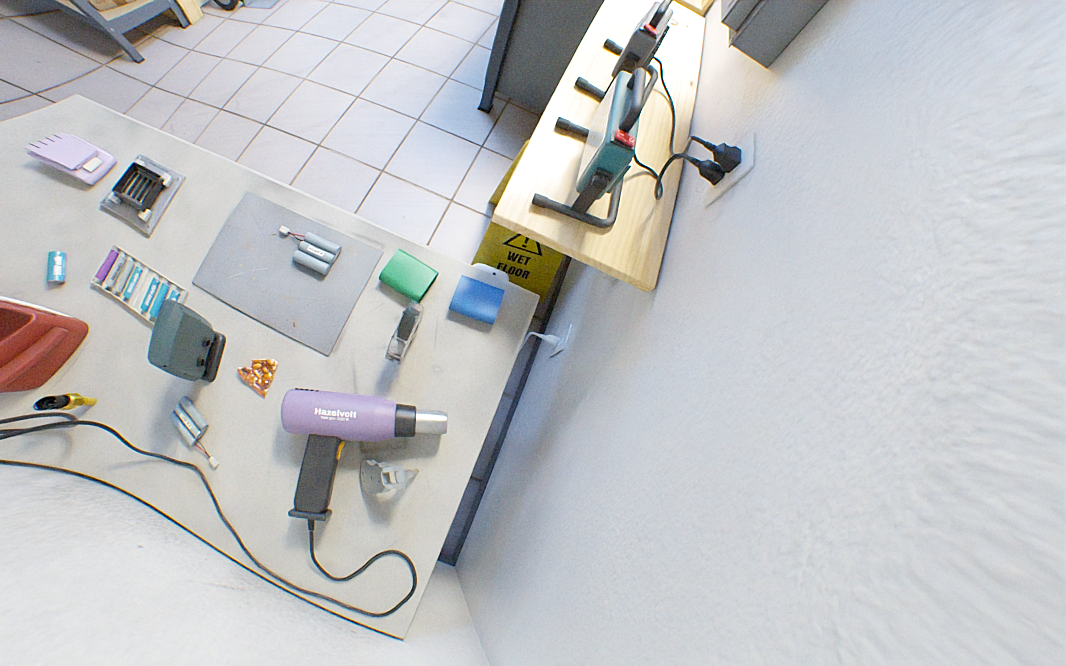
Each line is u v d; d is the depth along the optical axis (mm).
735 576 246
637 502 435
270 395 595
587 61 787
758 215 444
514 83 1653
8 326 489
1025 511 121
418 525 591
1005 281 145
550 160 682
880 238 245
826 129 351
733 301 432
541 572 572
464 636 636
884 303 225
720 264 491
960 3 223
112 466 469
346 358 644
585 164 579
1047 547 117
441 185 1634
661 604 302
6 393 468
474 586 852
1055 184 148
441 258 734
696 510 336
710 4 1011
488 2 2075
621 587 373
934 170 196
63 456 458
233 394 578
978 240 160
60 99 1316
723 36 798
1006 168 162
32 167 574
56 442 461
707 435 376
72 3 1263
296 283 656
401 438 627
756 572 229
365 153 1600
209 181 667
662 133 769
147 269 578
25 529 371
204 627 324
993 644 119
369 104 1677
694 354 467
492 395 682
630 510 440
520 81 1633
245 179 688
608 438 589
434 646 546
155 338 431
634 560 381
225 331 603
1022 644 116
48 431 463
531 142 685
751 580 229
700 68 895
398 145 1646
